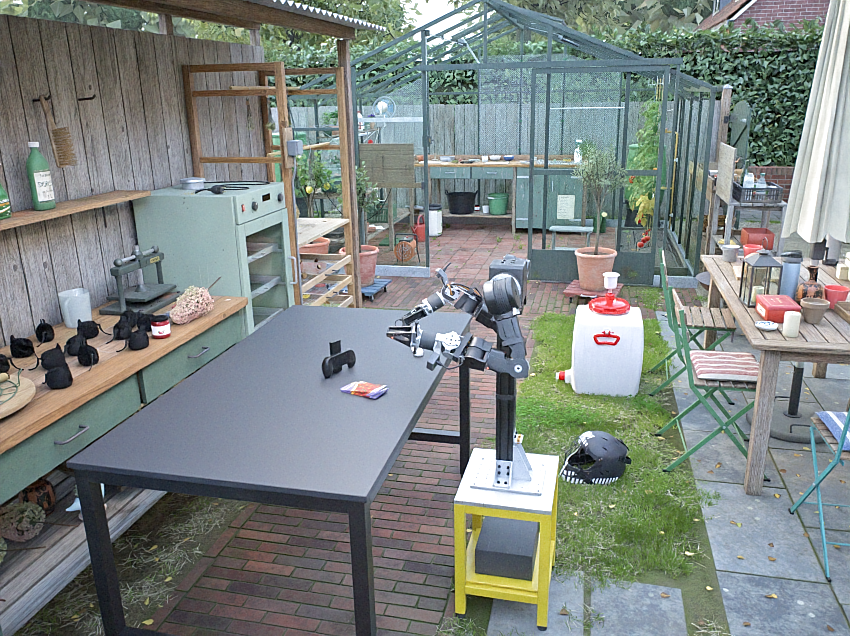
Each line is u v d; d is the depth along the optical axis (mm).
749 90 10532
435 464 3505
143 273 3382
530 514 2283
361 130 8589
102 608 2095
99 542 2019
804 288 3330
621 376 4157
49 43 2784
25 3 37059
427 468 3463
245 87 3785
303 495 1793
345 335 2921
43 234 2805
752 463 3132
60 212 2658
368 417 2176
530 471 2463
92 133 3046
